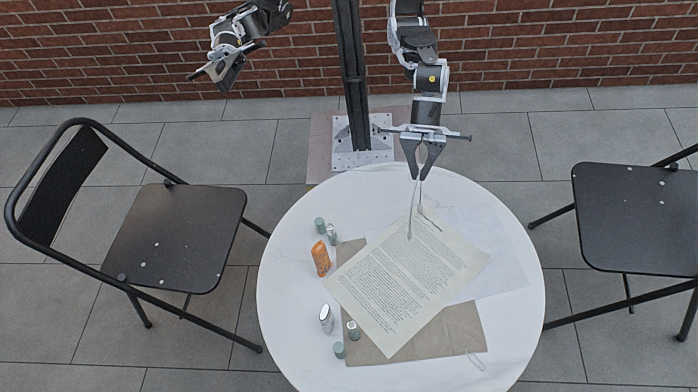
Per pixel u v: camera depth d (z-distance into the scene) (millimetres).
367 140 1422
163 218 1424
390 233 1007
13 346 1716
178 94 2370
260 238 1879
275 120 2260
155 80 2297
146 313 1739
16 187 1110
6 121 2461
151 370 1612
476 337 863
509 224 994
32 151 2308
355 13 1054
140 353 1652
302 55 2114
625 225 1253
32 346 1709
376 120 1535
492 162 1981
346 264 976
